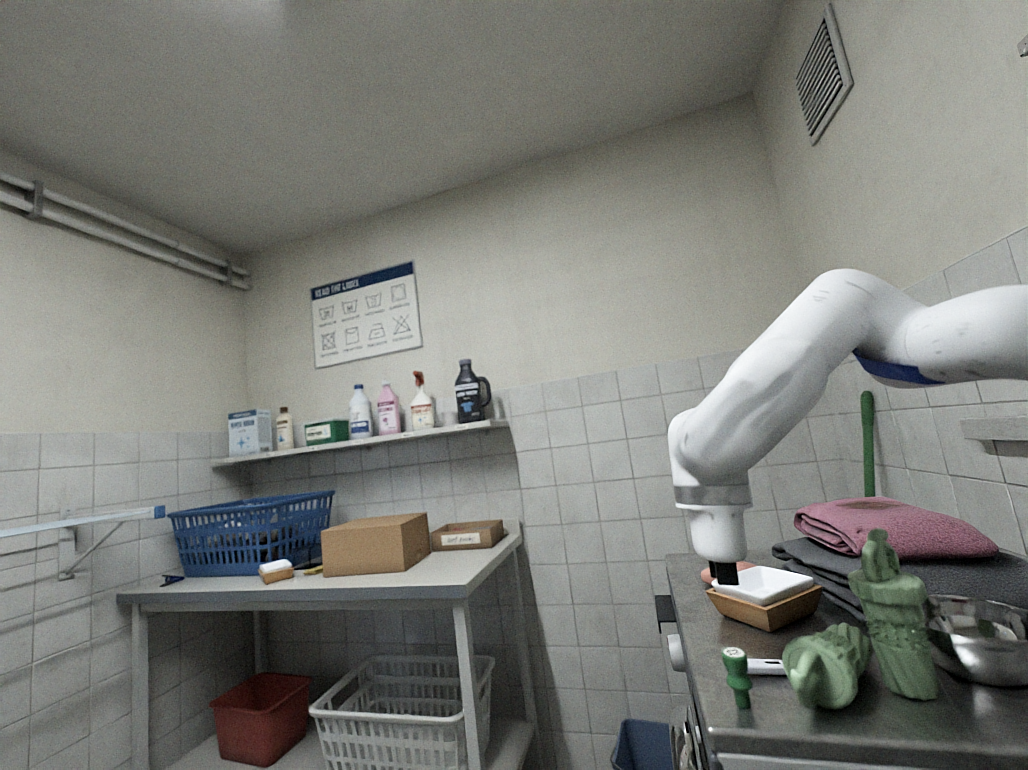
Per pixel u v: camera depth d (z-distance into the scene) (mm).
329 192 1930
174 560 1788
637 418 1647
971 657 405
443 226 2011
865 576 431
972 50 721
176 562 1794
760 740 388
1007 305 343
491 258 1917
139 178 1695
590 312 1753
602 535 1644
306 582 1375
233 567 1584
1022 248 686
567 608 1654
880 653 428
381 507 1949
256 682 1798
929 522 586
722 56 1469
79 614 1471
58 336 1547
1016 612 446
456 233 1985
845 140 1116
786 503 1468
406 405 1965
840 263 1241
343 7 1158
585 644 1620
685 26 1340
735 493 435
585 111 1640
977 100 727
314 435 1865
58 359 1536
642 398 1649
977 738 352
